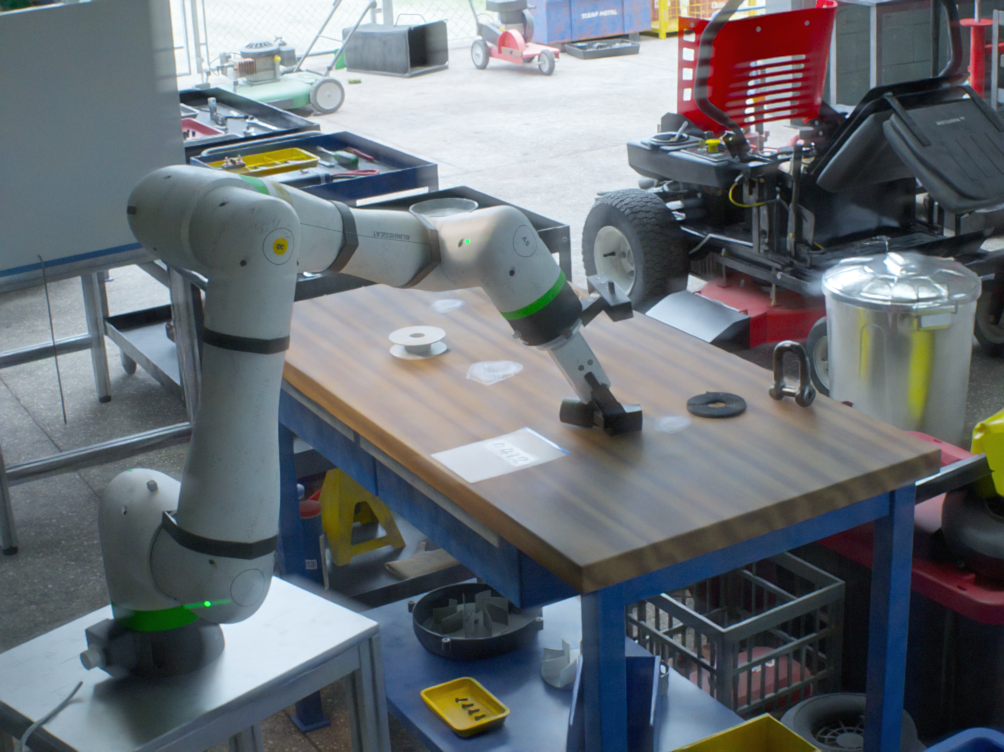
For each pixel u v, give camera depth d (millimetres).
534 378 2627
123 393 5103
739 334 4815
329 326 2921
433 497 2379
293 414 2894
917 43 8592
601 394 2310
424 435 2430
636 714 2872
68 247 3902
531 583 2260
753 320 4862
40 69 3746
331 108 9022
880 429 2360
